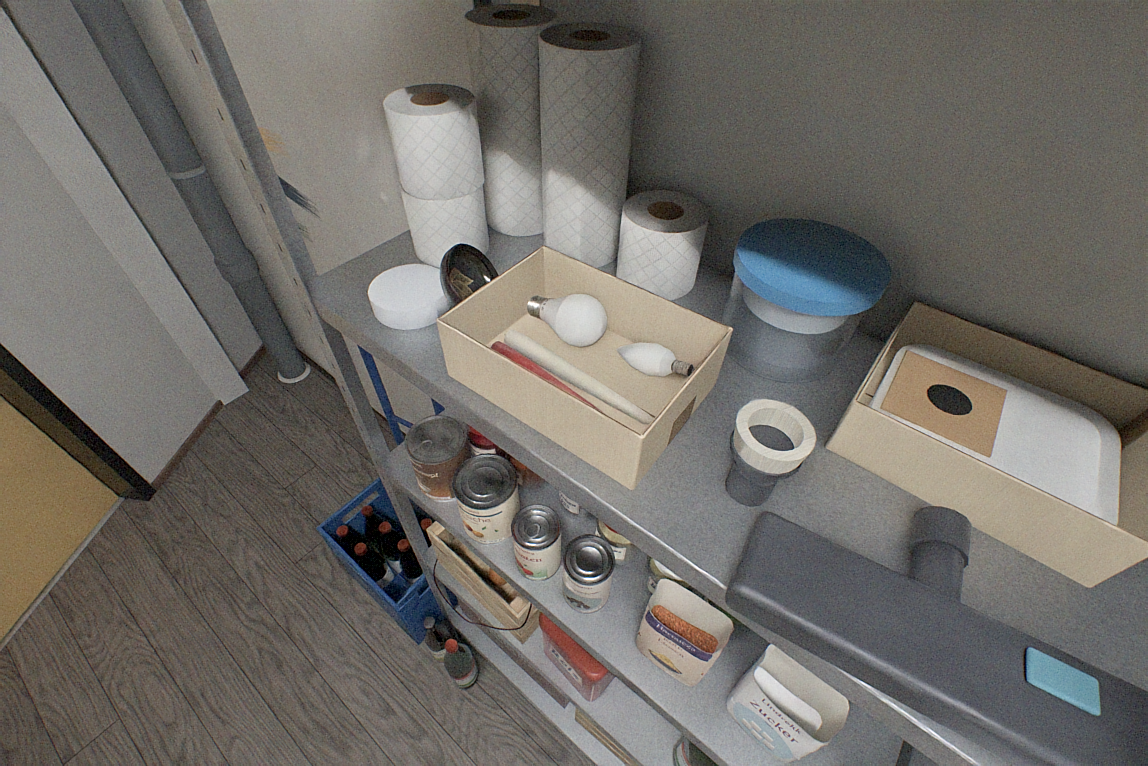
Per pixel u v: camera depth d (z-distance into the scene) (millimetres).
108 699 1521
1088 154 434
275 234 610
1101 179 438
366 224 1320
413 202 650
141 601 1710
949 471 445
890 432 460
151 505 1946
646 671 742
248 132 554
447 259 587
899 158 520
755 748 682
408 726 1487
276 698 1529
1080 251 473
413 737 1470
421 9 804
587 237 679
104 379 1743
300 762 1427
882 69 489
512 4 649
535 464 522
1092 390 507
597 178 623
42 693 1529
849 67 504
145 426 1917
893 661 351
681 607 711
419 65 876
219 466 2066
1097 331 498
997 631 366
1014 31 421
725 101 595
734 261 549
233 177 1730
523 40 589
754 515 466
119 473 1826
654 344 561
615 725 1037
